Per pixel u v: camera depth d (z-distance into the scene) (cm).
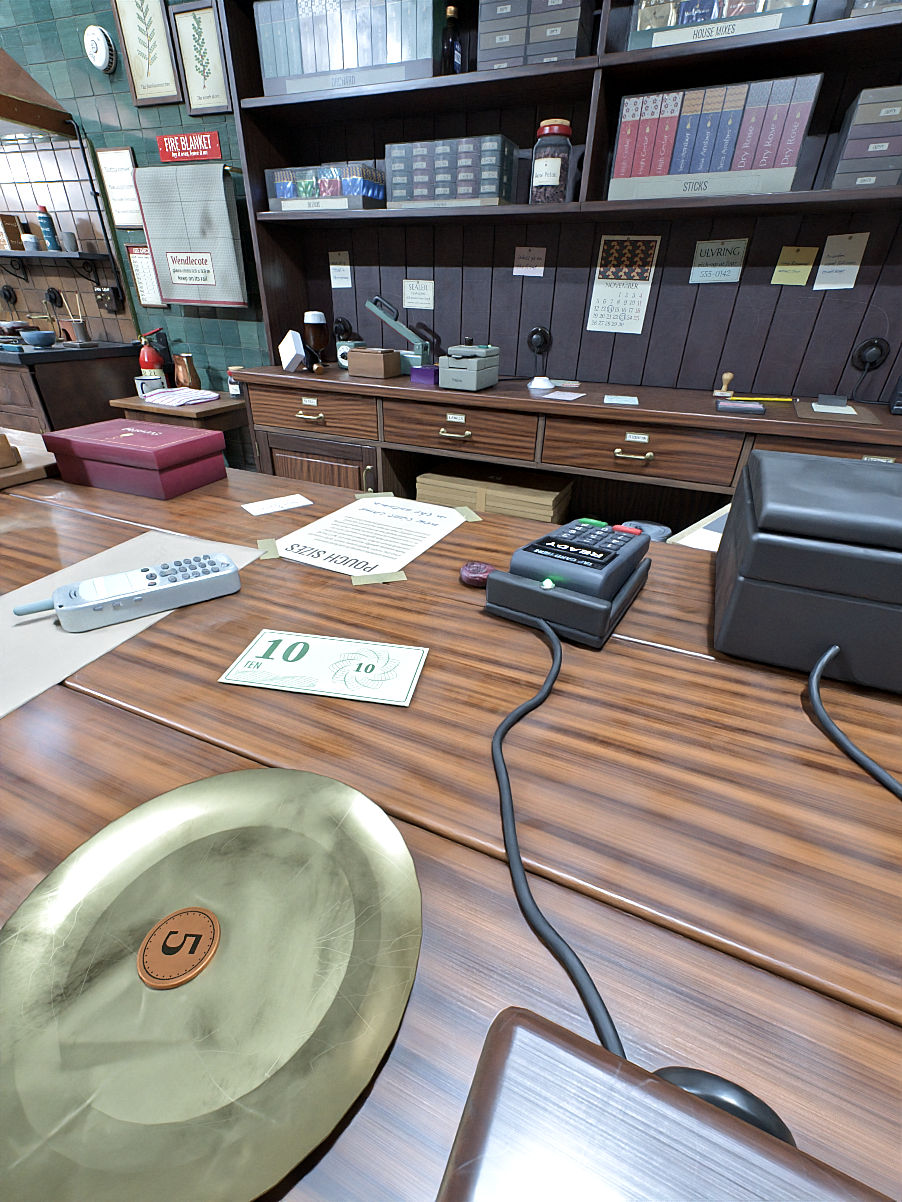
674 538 86.9
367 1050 18.2
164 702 34.6
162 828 25.8
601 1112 7.8
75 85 211.4
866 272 143.9
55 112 213.0
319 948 21.6
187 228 209.2
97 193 226.0
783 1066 19.0
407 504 67.7
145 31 191.3
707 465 142.7
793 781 30.0
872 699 36.5
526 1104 7.9
